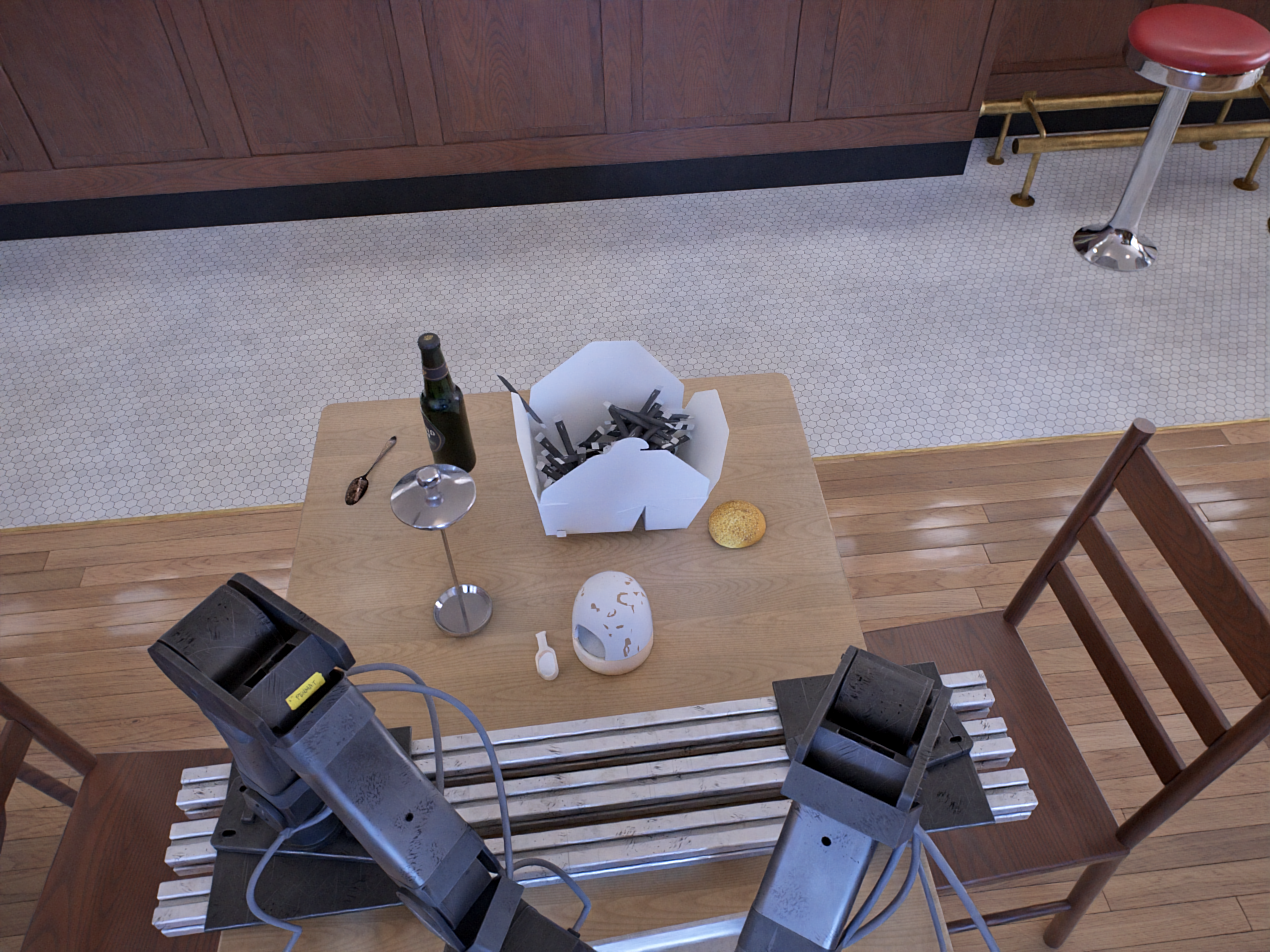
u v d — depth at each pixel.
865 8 2.845
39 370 2.667
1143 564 2.183
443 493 1.036
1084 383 2.589
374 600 1.228
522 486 1.357
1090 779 1.362
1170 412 2.511
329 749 0.656
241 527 2.283
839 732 0.654
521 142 3.030
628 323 2.779
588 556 1.272
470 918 0.774
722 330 2.754
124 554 2.231
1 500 2.347
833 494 2.333
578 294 2.873
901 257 2.982
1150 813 1.241
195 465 2.419
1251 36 2.462
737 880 0.990
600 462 1.157
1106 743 1.891
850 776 0.635
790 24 2.861
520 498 1.342
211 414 2.542
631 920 0.964
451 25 2.751
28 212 3.026
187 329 2.781
